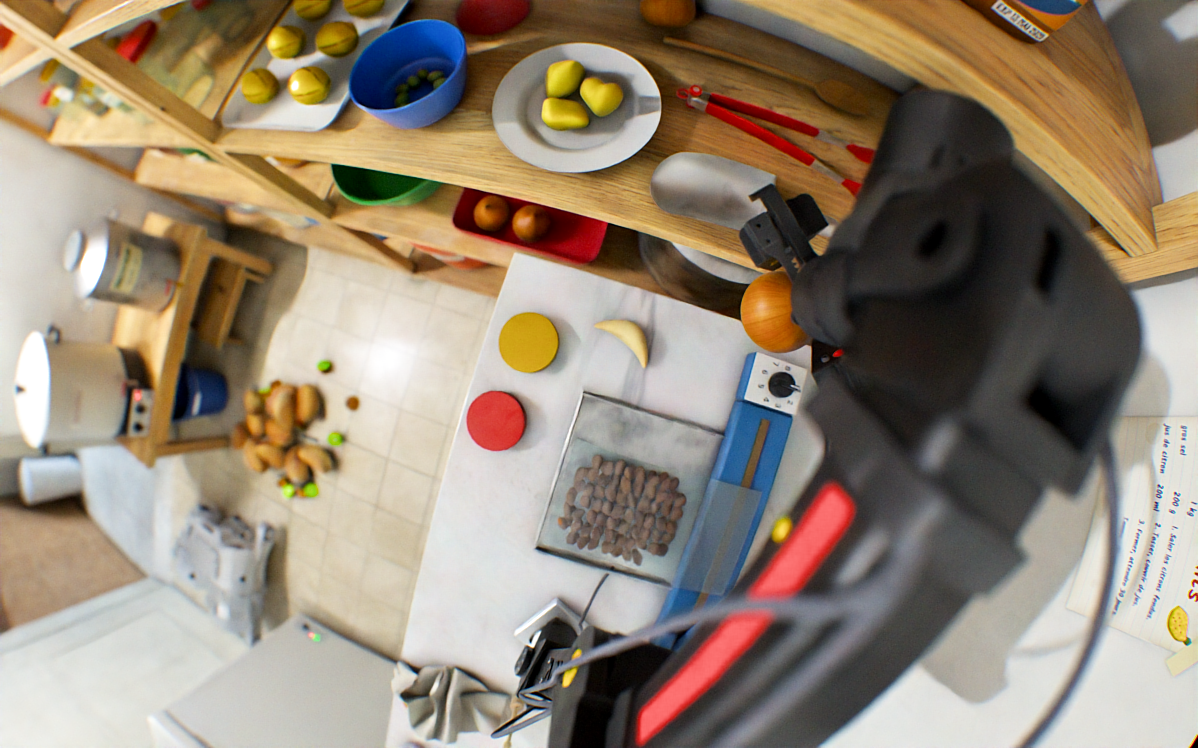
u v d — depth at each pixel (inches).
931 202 3.25
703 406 20.40
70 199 26.03
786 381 18.49
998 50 4.30
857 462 3.48
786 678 3.18
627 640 5.29
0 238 17.46
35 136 17.50
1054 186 8.98
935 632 2.88
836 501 3.78
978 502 2.60
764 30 17.32
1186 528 3.01
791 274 9.60
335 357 55.44
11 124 13.73
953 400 2.53
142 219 38.87
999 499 2.56
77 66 7.76
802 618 3.27
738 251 16.48
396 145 17.17
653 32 17.32
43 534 39.33
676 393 20.47
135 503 54.76
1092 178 4.17
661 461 20.12
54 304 27.52
